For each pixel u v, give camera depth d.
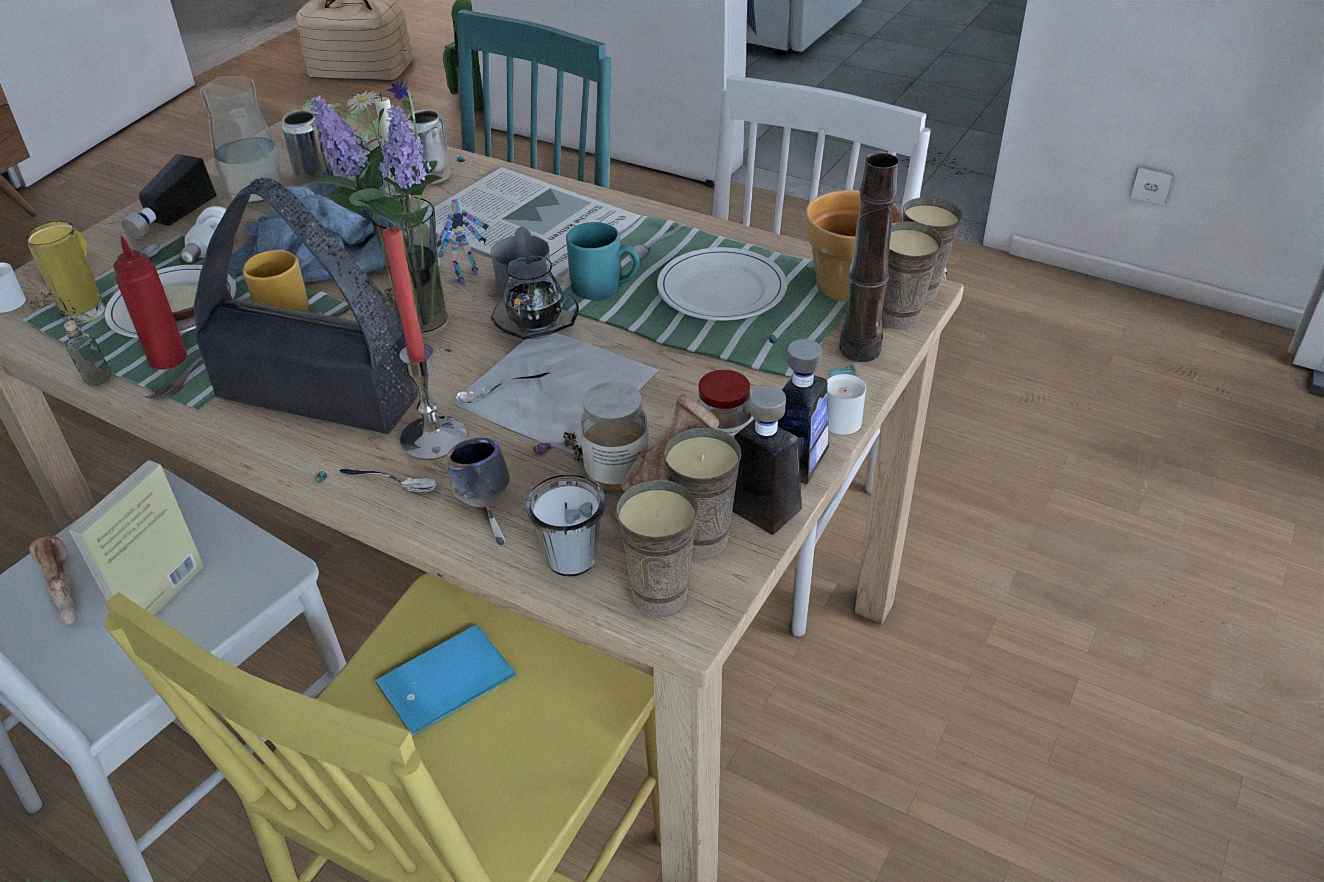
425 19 4.668
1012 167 3.033
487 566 1.308
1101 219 2.989
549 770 1.436
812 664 2.112
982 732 1.989
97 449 2.629
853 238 1.590
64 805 1.914
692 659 1.199
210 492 2.508
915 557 2.312
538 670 1.556
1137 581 2.246
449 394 1.552
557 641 1.594
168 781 1.948
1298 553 2.291
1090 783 1.905
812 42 4.257
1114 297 3.008
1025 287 3.052
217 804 1.912
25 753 1.995
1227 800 1.871
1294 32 2.487
